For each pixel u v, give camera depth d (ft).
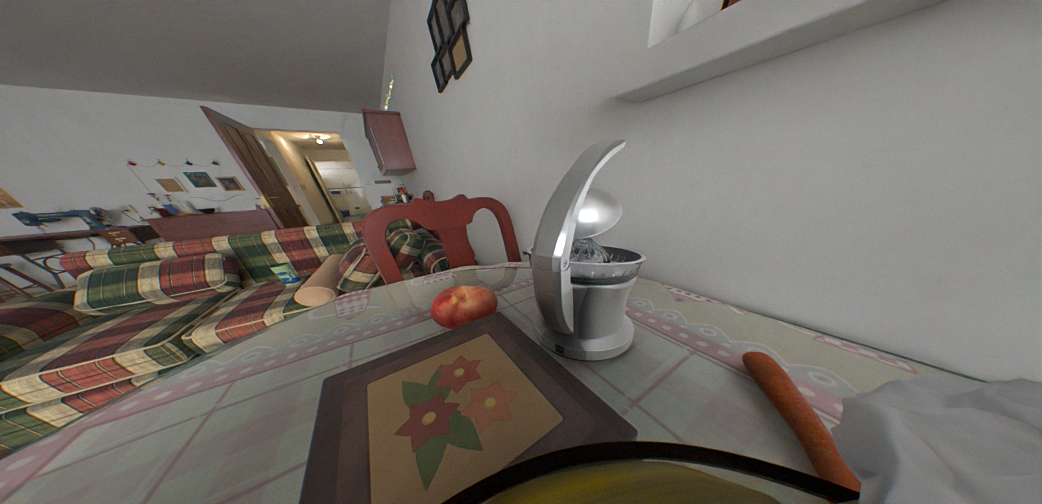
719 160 1.126
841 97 0.798
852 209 0.858
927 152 0.710
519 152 2.482
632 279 0.759
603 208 0.648
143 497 0.555
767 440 0.598
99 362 2.420
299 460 0.614
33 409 2.305
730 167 1.102
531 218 2.743
